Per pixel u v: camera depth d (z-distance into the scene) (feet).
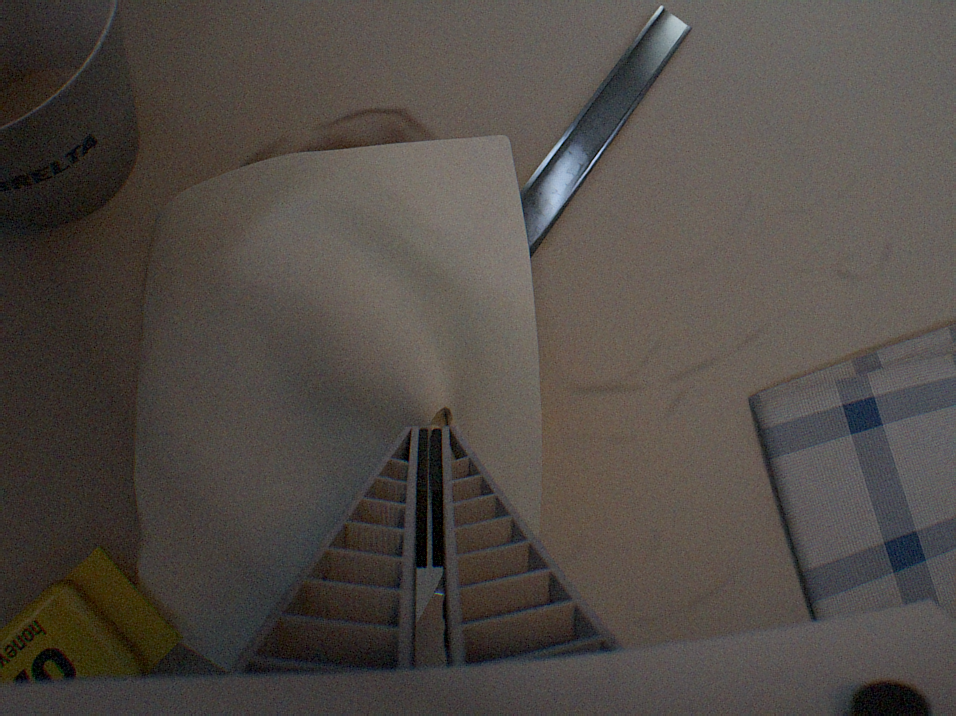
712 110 1.150
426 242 0.854
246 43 0.935
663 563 0.831
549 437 0.855
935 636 0.225
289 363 0.666
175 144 0.845
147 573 0.632
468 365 0.661
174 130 0.852
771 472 0.927
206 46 0.913
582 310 0.941
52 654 0.546
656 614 0.802
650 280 0.992
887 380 1.017
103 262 0.757
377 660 0.302
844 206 1.154
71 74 0.818
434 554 0.461
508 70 1.058
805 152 1.175
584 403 0.888
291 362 0.664
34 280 0.718
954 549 0.933
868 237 1.144
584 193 1.015
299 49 0.959
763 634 0.225
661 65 1.139
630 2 1.188
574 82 1.087
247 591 0.662
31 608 0.557
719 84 1.176
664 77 1.146
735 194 1.097
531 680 0.195
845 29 1.324
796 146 1.174
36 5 0.736
